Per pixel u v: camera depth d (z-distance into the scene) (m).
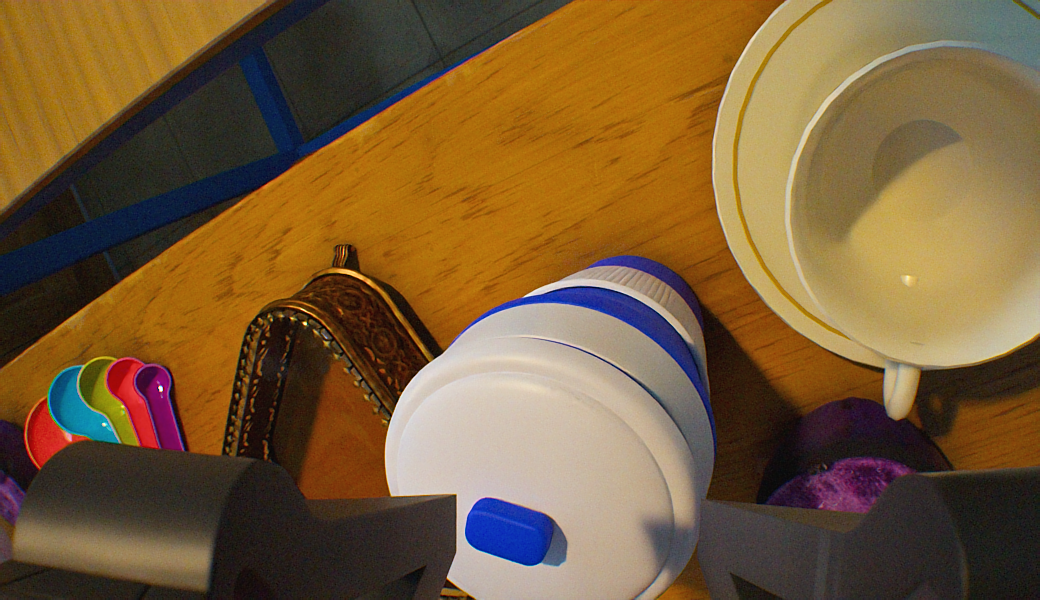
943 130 0.226
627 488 0.180
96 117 0.327
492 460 0.188
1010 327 0.196
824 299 0.207
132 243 1.611
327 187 0.332
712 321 0.293
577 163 0.290
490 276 0.319
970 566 0.051
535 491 0.186
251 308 0.371
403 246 0.329
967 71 0.199
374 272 0.338
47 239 0.784
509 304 0.217
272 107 1.203
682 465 0.180
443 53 1.220
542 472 0.184
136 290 0.397
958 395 0.268
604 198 0.291
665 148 0.277
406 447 0.200
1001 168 0.218
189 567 0.055
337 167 0.326
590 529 0.185
